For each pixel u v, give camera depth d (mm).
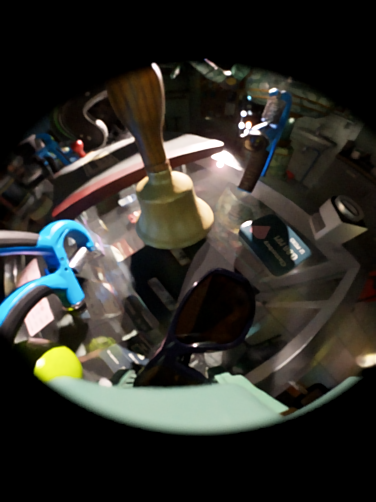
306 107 167
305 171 1390
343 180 768
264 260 107
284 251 108
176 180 91
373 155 571
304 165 1338
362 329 691
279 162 419
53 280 70
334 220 104
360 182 647
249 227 119
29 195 186
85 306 94
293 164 1452
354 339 661
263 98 197
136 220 136
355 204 100
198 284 83
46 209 161
